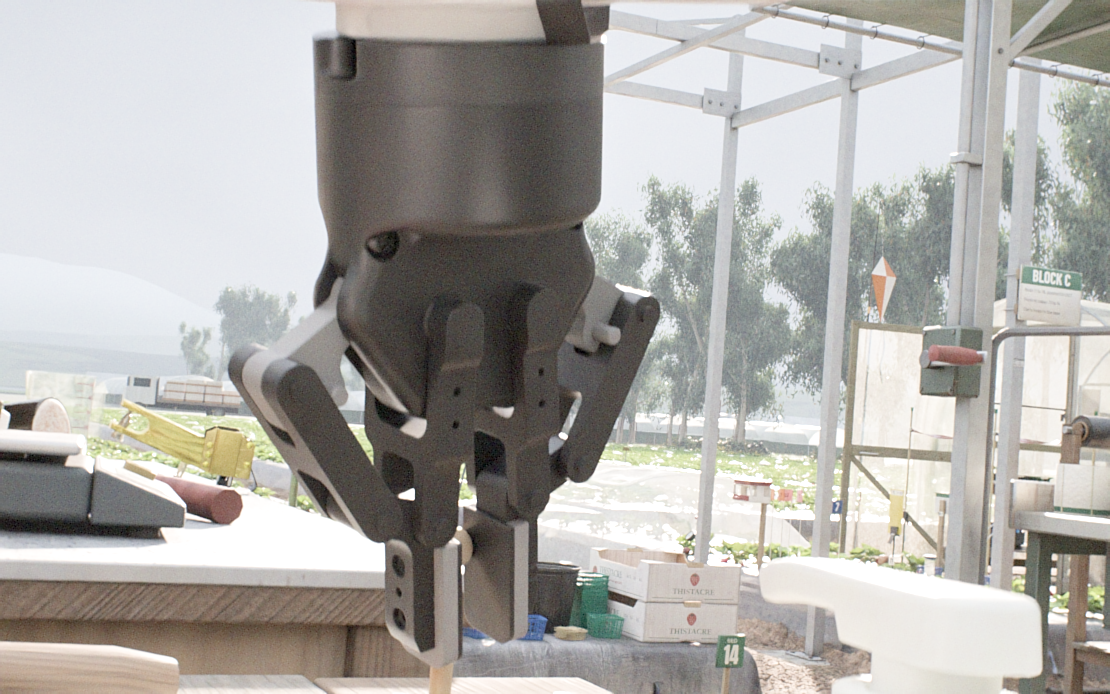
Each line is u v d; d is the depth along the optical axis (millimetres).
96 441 19500
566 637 4536
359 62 350
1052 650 6037
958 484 2720
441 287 377
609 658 4479
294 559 907
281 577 856
